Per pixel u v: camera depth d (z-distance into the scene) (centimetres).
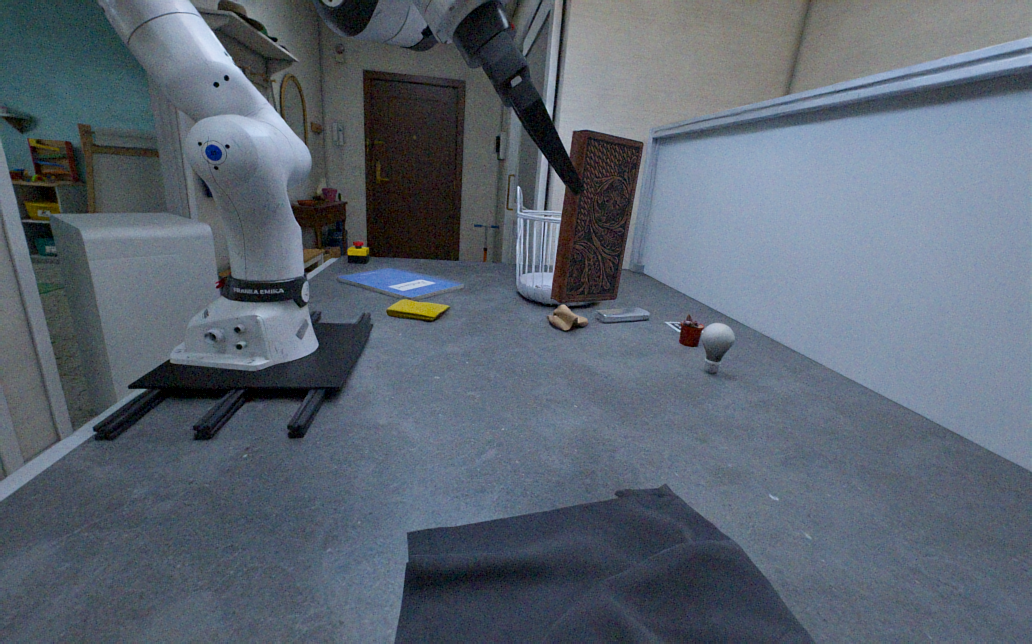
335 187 468.3
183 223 167.3
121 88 418.8
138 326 156.6
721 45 193.0
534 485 51.6
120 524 41.8
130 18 57.2
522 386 76.2
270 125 66.7
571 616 33.8
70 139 425.7
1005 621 38.9
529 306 125.2
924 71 74.8
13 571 36.4
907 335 79.6
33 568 36.8
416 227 491.4
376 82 444.4
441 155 472.5
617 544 43.7
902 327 80.5
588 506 48.4
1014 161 65.2
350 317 104.5
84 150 254.9
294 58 307.0
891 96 83.3
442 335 97.4
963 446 67.7
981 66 66.4
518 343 96.1
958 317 71.7
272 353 70.9
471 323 106.9
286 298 71.3
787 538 46.5
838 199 94.8
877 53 159.7
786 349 105.7
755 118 117.0
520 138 292.1
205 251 169.0
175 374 65.8
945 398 73.2
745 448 62.6
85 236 140.7
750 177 123.1
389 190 476.3
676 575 38.1
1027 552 47.1
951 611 39.4
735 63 196.0
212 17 224.3
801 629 34.5
